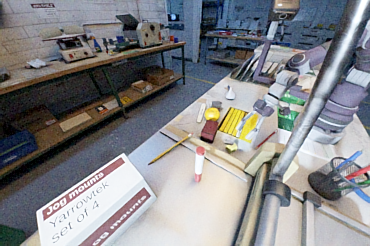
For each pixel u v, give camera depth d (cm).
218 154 37.3
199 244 21.8
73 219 15.2
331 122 40.7
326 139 43.2
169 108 201.4
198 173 27.0
